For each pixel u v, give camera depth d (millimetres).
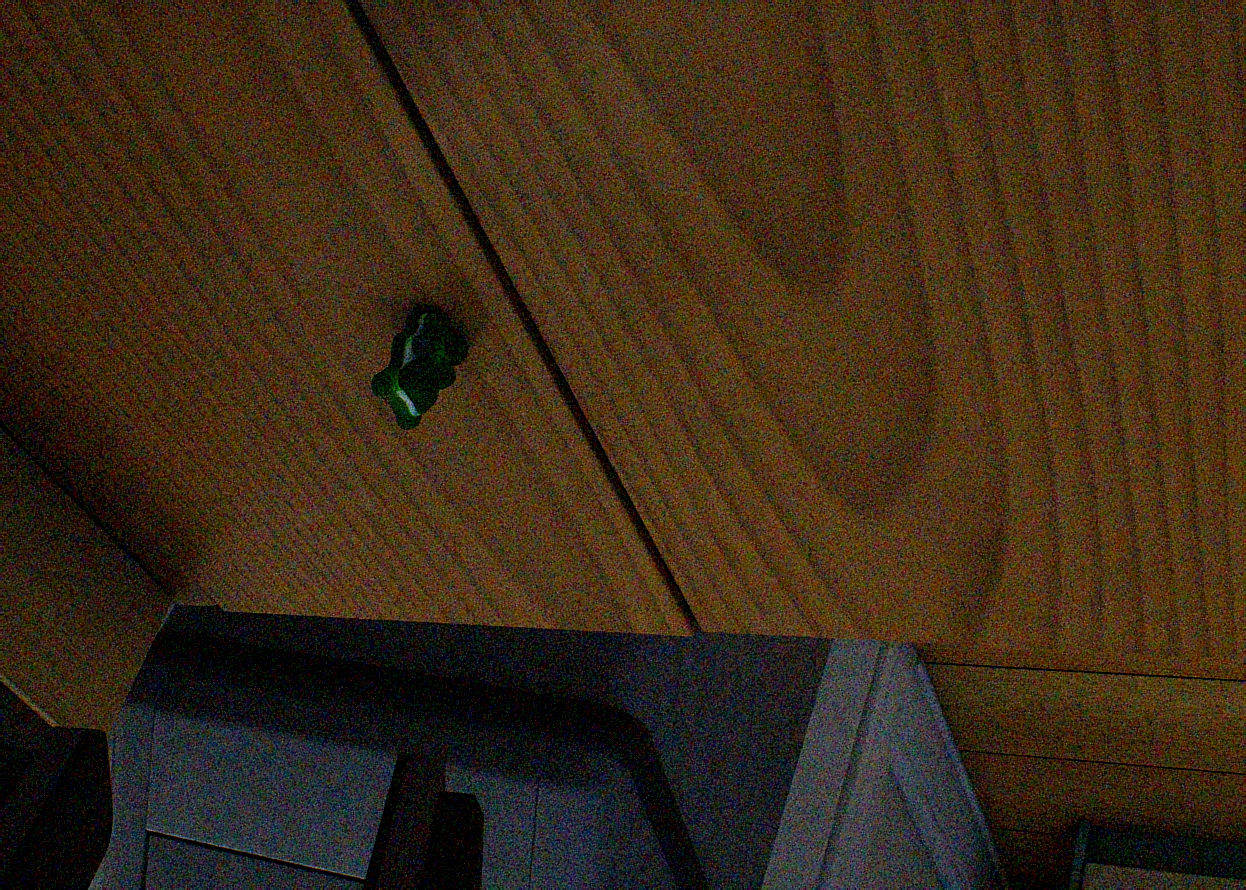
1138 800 1937
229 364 443
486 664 954
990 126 300
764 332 363
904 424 372
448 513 466
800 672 1242
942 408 364
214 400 460
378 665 972
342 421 447
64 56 368
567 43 318
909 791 1861
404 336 390
